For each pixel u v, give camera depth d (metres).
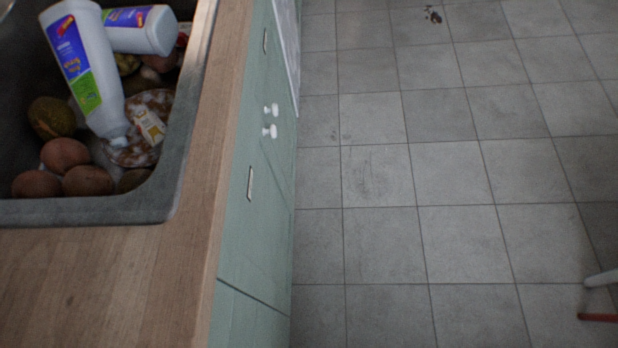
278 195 0.977
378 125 1.496
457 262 1.196
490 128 1.433
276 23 0.993
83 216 0.393
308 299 1.189
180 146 0.425
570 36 1.623
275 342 0.834
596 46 1.580
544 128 1.407
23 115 0.624
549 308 1.102
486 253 1.201
